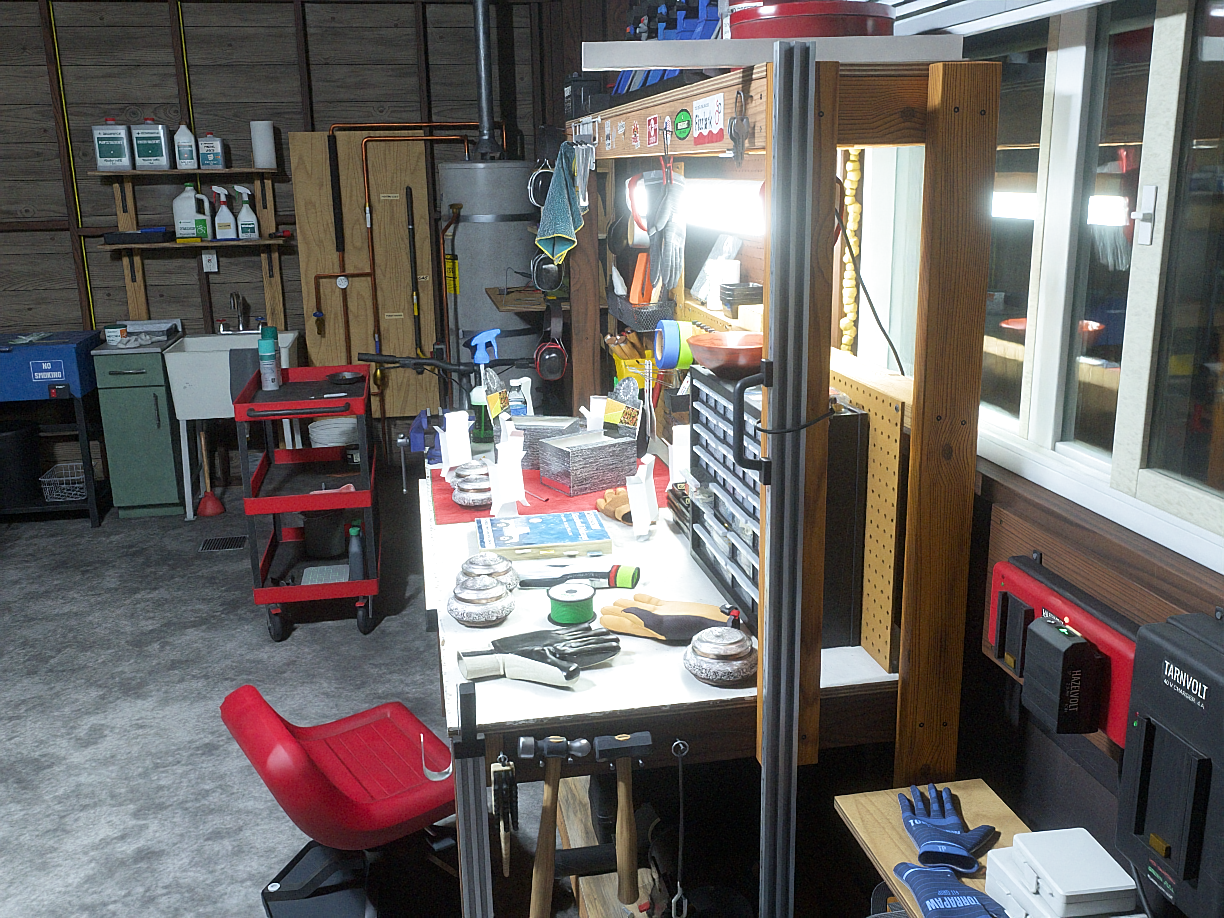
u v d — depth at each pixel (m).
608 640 1.827
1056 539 1.460
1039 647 1.306
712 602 2.065
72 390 5.342
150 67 5.701
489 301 5.627
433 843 2.304
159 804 3.077
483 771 1.599
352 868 2.484
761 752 1.696
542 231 3.015
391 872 2.498
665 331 2.780
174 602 4.534
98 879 2.753
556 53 5.923
